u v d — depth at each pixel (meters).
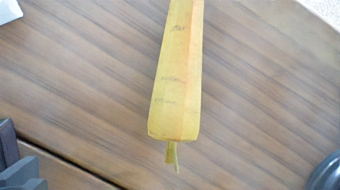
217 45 0.251
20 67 0.224
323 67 0.270
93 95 0.235
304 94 0.269
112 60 0.236
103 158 0.241
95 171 0.242
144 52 0.240
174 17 0.221
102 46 0.234
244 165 0.264
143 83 0.242
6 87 0.223
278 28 0.259
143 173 0.248
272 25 0.258
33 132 0.230
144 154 0.247
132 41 0.237
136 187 0.248
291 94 0.267
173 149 0.230
